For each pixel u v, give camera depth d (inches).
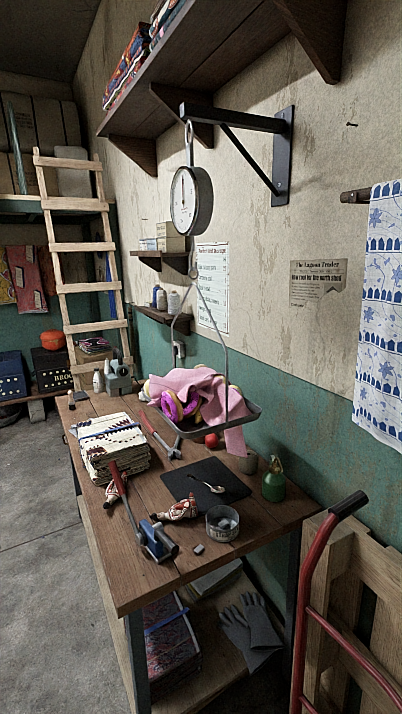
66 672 56.99
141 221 88.62
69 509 92.01
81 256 148.06
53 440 125.59
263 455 55.81
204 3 33.07
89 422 57.60
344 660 43.55
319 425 43.42
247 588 62.15
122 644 54.08
